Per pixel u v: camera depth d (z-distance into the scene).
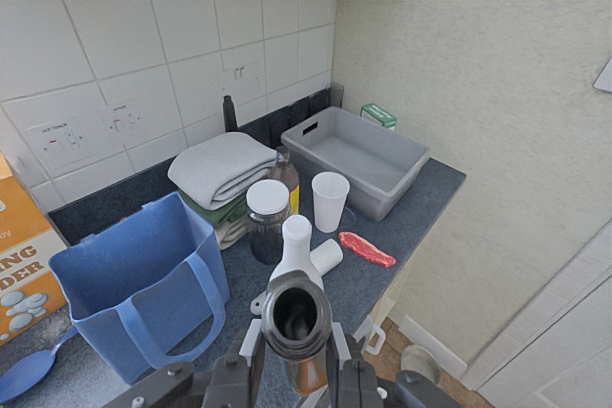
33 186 0.560
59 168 0.577
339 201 0.631
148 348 0.372
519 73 0.702
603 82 0.605
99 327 0.365
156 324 0.449
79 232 0.654
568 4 0.601
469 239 0.986
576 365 0.908
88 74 0.547
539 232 0.819
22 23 0.459
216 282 0.513
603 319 0.798
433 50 0.819
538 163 0.751
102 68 0.559
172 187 0.788
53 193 0.588
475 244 0.978
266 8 0.774
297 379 0.193
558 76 0.656
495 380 1.167
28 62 0.482
